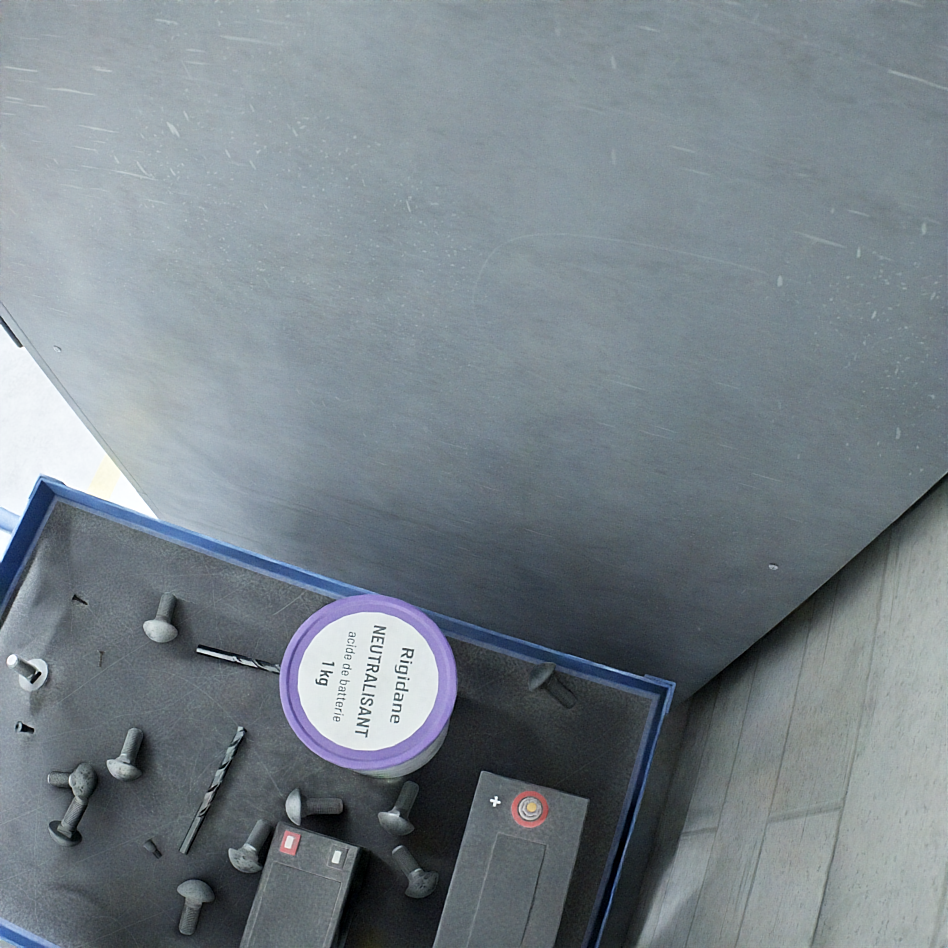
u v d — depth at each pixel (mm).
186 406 867
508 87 397
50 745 763
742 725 1104
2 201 620
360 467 863
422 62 398
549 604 1058
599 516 790
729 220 428
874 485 599
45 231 642
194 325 707
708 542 767
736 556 774
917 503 734
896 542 759
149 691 788
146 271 652
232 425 872
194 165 518
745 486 659
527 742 780
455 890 583
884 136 351
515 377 626
